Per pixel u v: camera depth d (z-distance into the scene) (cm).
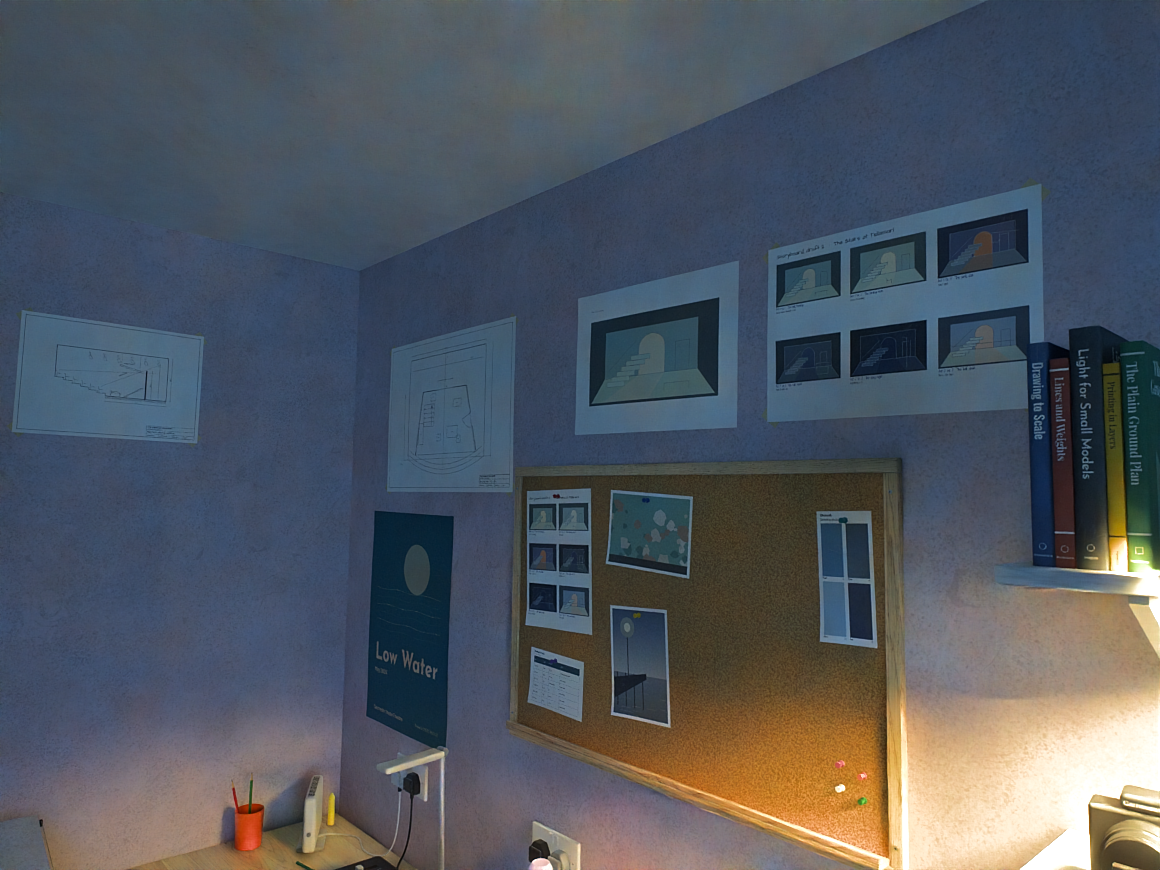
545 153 162.3
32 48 126.7
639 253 158.2
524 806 173.5
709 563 138.6
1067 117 101.9
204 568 215.5
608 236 165.3
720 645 135.7
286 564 230.6
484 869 182.7
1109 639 94.8
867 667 115.8
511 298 189.3
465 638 194.4
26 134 157.7
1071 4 102.4
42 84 138.0
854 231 123.0
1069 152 101.4
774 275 133.7
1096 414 80.2
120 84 137.5
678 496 144.8
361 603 235.5
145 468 206.9
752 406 135.4
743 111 141.0
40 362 192.4
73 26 120.5
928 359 113.1
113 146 162.6
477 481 194.5
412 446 218.6
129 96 141.7
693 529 141.8
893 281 117.8
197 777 211.7
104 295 202.5
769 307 134.0
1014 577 83.0
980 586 106.0
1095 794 85.6
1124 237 96.3
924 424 113.1
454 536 200.9
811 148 130.0
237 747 219.0
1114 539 78.7
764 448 133.1
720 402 140.3
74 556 195.3
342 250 230.0
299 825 225.3
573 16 115.8
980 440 107.3
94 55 128.4
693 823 139.0
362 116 147.7
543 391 178.0
